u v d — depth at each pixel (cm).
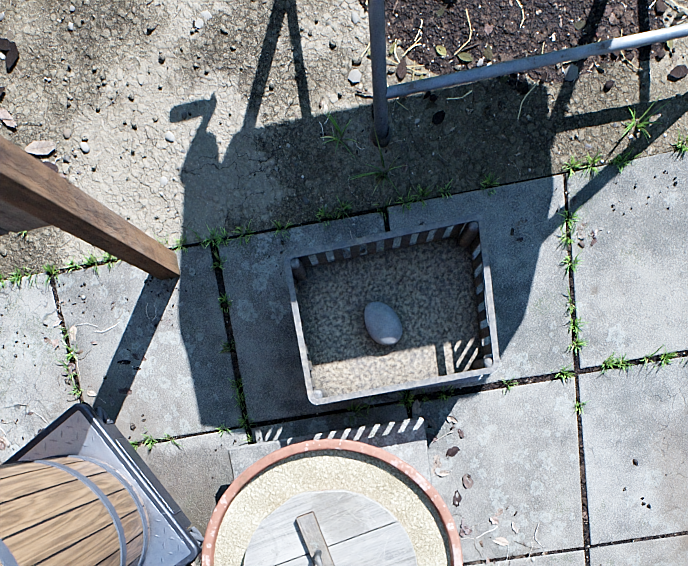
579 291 161.9
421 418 156.0
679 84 149.5
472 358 150.8
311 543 121.4
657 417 168.5
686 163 153.3
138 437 178.1
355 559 123.3
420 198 158.5
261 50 152.8
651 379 166.2
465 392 170.3
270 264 164.6
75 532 126.0
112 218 123.6
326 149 157.4
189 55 154.0
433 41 149.8
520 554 180.1
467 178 157.3
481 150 155.3
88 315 170.5
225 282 166.4
